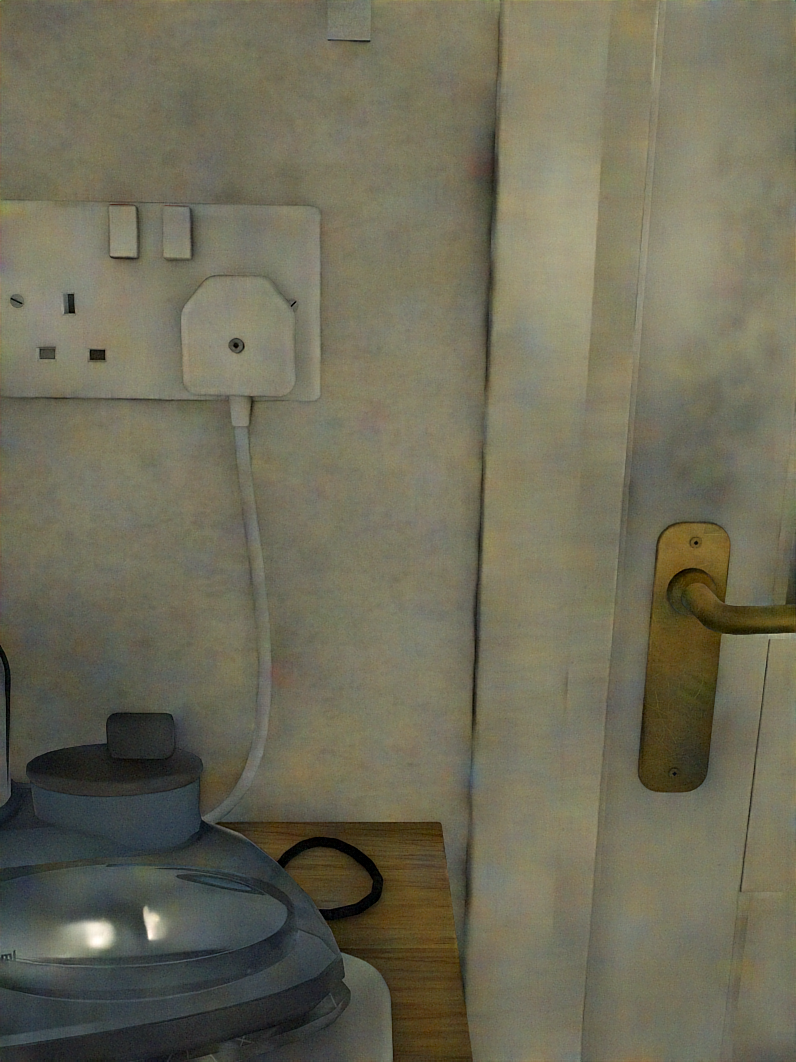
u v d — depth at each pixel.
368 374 0.482
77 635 0.510
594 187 0.449
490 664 0.503
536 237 0.453
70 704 0.519
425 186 0.462
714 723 0.623
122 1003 0.343
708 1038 0.680
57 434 0.484
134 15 0.440
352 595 0.509
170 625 0.510
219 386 0.451
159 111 0.450
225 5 0.440
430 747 0.531
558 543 0.489
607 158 0.447
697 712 0.615
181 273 0.459
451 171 0.460
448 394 0.485
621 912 0.654
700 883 0.651
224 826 0.531
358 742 0.529
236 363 0.449
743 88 0.533
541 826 0.527
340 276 0.470
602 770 0.537
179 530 0.498
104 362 0.468
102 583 0.503
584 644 0.504
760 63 0.530
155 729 0.341
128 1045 0.335
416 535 0.502
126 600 0.506
